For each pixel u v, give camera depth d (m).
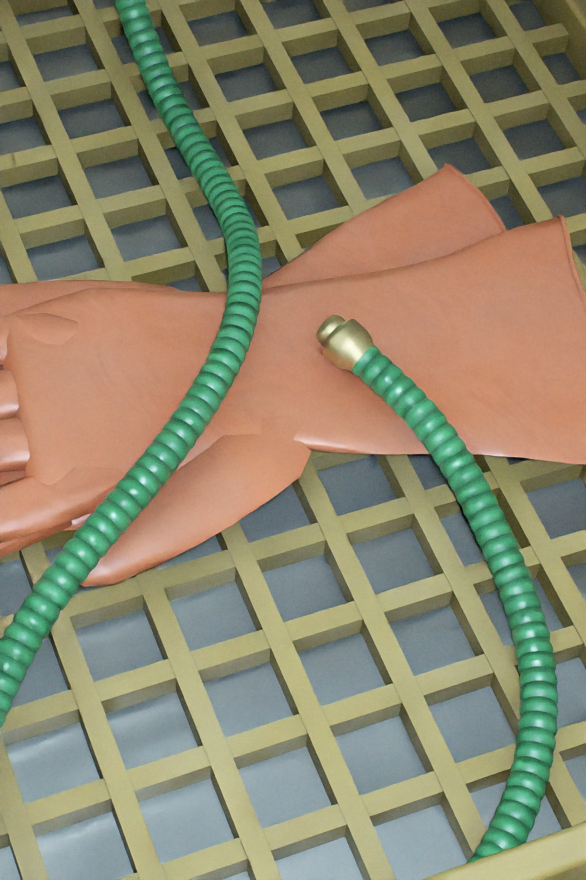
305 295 0.770
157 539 0.704
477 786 0.684
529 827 0.660
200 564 0.722
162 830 0.676
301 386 0.745
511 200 0.847
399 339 0.761
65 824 0.669
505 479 0.751
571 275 0.785
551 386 0.755
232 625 0.723
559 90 0.874
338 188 0.835
